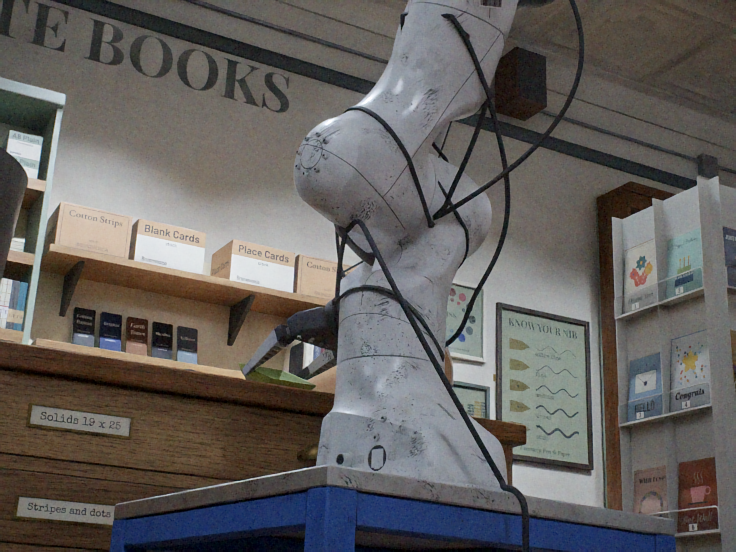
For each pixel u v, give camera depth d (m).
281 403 1.449
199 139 4.344
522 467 4.650
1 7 4.098
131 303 3.984
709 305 2.312
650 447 2.410
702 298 2.360
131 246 3.868
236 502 0.940
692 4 4.841
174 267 3.866
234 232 4.304
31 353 1.311
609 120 5.486
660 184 5.534
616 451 4.786
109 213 3.805
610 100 5.490
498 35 1.168
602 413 4.941
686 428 2.327
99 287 3.943
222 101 4.443
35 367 1.308
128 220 3.830
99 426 1.340
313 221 4.492
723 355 2.277
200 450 1.394
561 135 5.298
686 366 2.343
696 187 2.443
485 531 0.906
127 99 4.241
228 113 4.441
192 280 3.884
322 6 4.789
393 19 4.931
